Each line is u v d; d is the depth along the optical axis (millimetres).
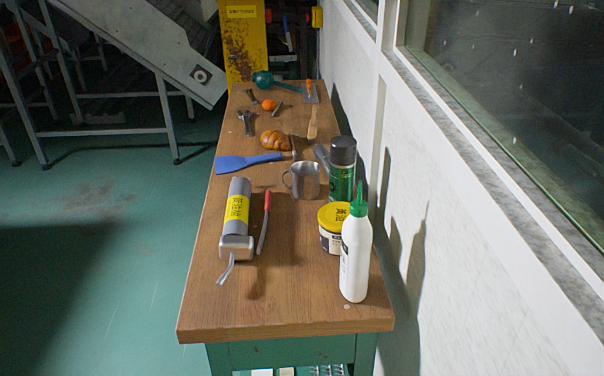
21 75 2605
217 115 3568
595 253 374
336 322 818
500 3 2457
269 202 1089
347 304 847
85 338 1724
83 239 2242
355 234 768
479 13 2426
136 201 2529
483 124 597
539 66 4015
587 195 2228
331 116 1610
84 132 2727
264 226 1005
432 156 713
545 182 471
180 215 2410
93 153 3030
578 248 380
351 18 1313
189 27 2841
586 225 407
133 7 2341
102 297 1905
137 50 2468
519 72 4025
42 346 1694
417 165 796
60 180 2732
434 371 752
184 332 804
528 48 2533
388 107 992
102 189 2640
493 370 529
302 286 889
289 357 925
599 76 4107
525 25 2481
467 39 2478
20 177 2766
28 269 2058
